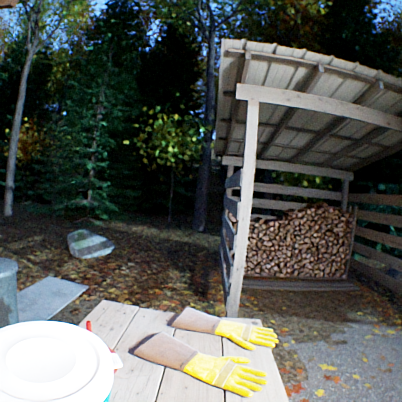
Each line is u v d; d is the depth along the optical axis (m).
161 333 0.673
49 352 0.285
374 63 5.681
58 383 0.231
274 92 1.942
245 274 3.751
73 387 0.232
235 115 2.588
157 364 0.558
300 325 2.217
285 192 4.102
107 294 2.601
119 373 0.499
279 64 1.773
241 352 0.638
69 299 2.294
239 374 0.520
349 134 2.770
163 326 0.755
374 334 1.887
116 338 0.647
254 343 0.676
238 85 1.960
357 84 1.764
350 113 1.902
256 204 4.142
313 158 3.934
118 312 0.805
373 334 1.891
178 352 0.589
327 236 3.600
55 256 3.569
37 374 0.234
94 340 0.339
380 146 2.838
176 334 0.715
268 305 2.705
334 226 3.693
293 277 3.705
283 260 3.695
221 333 0.717
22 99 5.985
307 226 3.688
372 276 2.922
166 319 0.804
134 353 0.570
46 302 2.116
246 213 1.976
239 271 1.999
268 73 1.920
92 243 3.913
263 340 0.689
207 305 2.635
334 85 1.874
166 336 0.660
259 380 0.497
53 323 0.358
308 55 1.581
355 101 1.985
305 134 3.046
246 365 0.576
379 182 6.047
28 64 5.834
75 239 3.824
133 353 0.572
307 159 4.040
